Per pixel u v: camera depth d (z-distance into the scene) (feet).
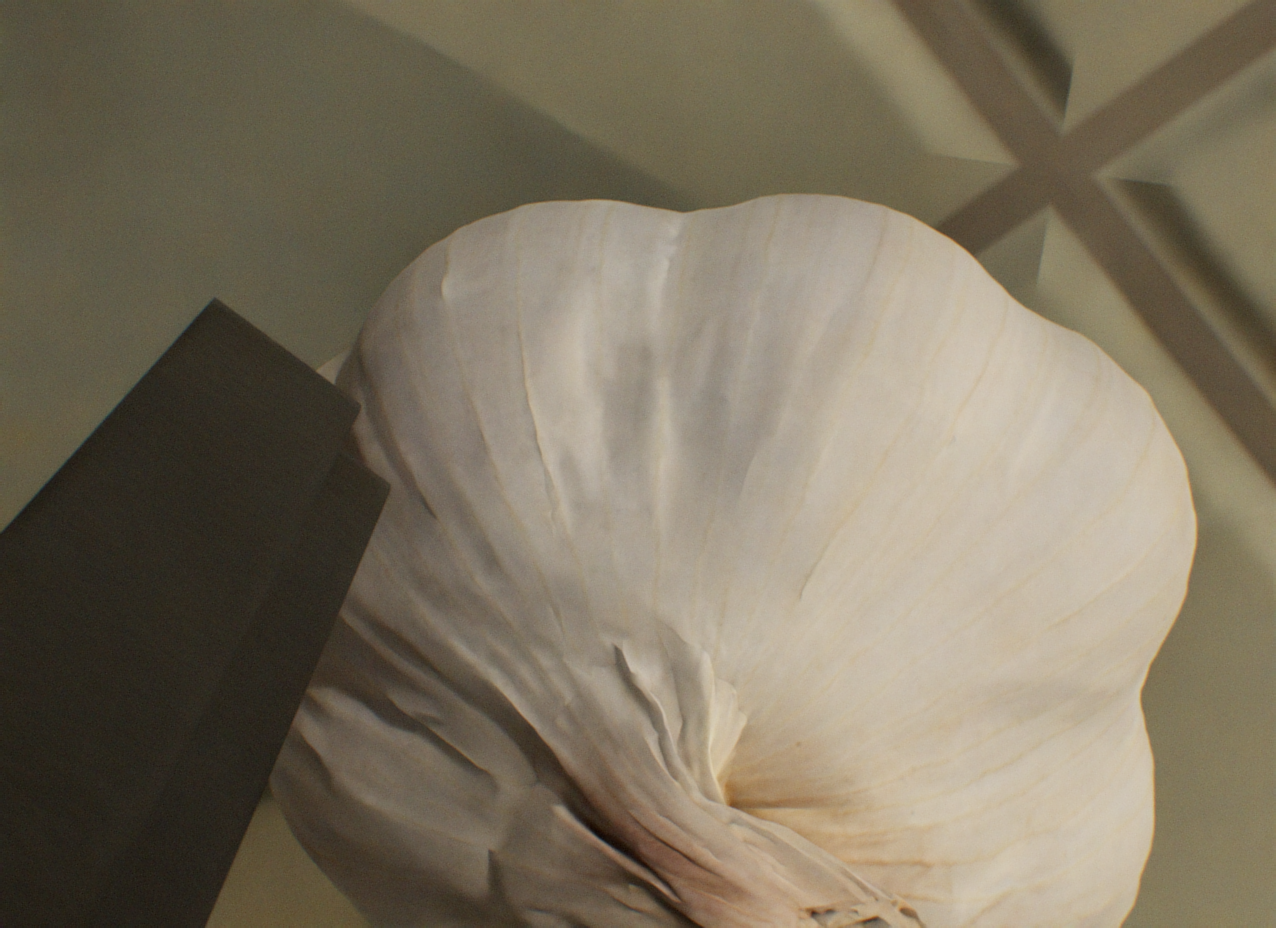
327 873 0.409
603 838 0.352
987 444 0.371
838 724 0.358
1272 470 0.467
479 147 0.475
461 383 0.372
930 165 0.457
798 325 0.365
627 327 0.374
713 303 0.373
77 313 0.508
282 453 0.198
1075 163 0.451
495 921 0.371
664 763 0.347
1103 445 0.383
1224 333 0.458
